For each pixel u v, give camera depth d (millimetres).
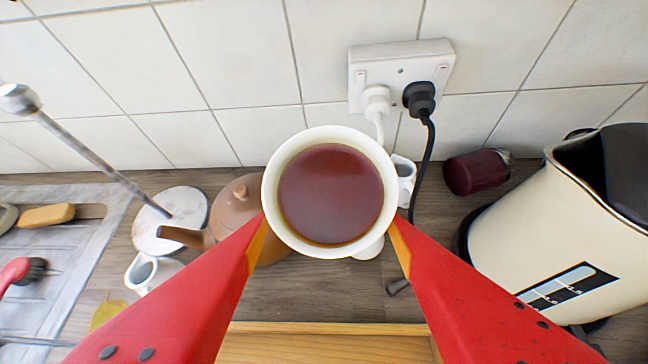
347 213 171
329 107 390
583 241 205
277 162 175
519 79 334
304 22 292
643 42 288
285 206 178
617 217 180
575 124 389
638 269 188
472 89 350
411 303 348
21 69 365
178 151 499
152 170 557
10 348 380
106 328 85
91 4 288
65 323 388
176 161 527
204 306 93
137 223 465
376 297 357
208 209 469
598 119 379
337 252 150
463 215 412
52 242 483
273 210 166
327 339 328
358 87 309
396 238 146
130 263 433
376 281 370
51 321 390
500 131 409
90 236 480
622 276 199
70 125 456
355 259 392
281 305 366
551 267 237
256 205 319
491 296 95
